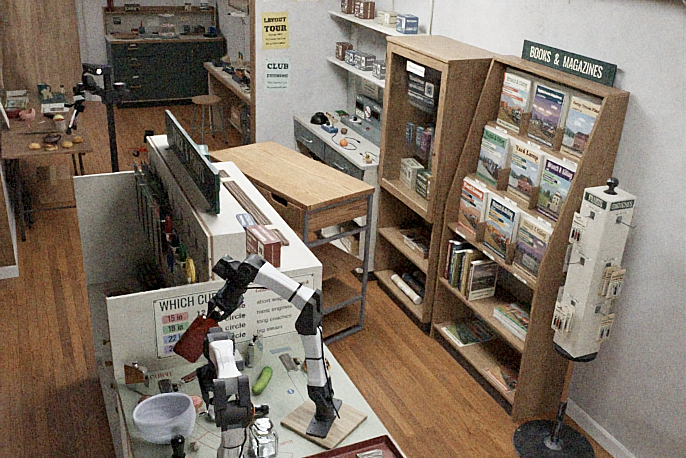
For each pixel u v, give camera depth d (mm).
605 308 3130
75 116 4991
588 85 3169
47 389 3758
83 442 3407
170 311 2496
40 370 3904
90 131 7910
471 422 3682
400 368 4088
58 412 3595
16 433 3441
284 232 2943
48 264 5025
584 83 3204
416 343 4333
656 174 3036
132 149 7158
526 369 3572
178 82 8918
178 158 3140
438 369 4097
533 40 3645
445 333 4252
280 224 3015
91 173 6714
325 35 5551
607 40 3188
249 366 2624
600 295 3046
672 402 3123
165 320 2503
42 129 5426
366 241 4174
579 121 3288
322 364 2258
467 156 3924
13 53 8589
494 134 3764
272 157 4406
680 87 2866
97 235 3563
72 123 4986
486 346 4145
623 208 2908
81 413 3597
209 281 2531
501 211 3646
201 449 2214
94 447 3380
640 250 3175
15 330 4248
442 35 4418
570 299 3153
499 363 3993
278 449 2231
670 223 3003
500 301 3981
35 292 4664
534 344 3518
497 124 3830
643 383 3265
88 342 4171
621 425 3433
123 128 8074
